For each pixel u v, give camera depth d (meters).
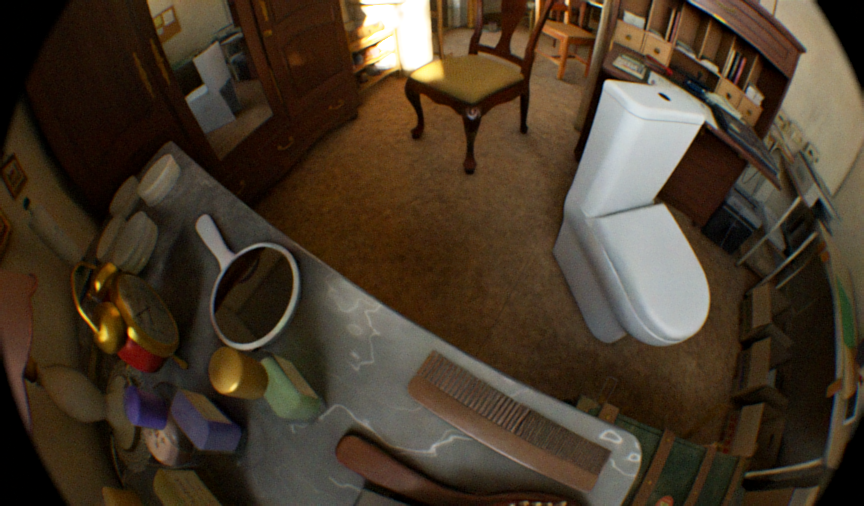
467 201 1.424
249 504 0.143
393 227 1.358
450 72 1.222
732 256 1.194
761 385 0.580
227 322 0.226
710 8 0.432
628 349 1.007
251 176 1.321
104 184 0.524
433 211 1.399
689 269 0.682
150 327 0.163
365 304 0.247
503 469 0.173
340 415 0.197
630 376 0.947
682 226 1.320
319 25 1.138
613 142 0.617
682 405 0.833
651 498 0.350
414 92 1.400
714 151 0.919
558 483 0.161
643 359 0.976
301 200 1.482
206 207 0.323
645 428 0.452
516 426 0.188
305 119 1.464
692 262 0.693
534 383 0.978
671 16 0.667
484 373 0.214
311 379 0.212
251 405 0.196
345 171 1.577
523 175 1.512
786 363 0.581
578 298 1.110
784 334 0.626
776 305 0.800
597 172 0.726
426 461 0.179
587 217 0.847
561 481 0.159
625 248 0.731
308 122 1.496
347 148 1.689
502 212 1.384
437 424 0.194
